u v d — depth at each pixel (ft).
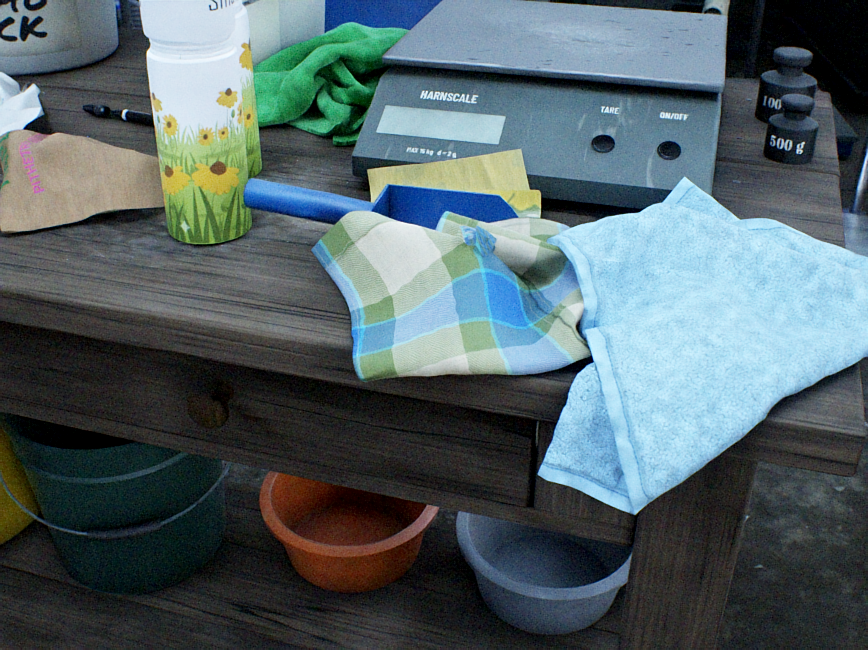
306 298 2.107
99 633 3.867
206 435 2.413
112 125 3.008
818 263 1.977
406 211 2.269
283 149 2.832
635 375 1.789
